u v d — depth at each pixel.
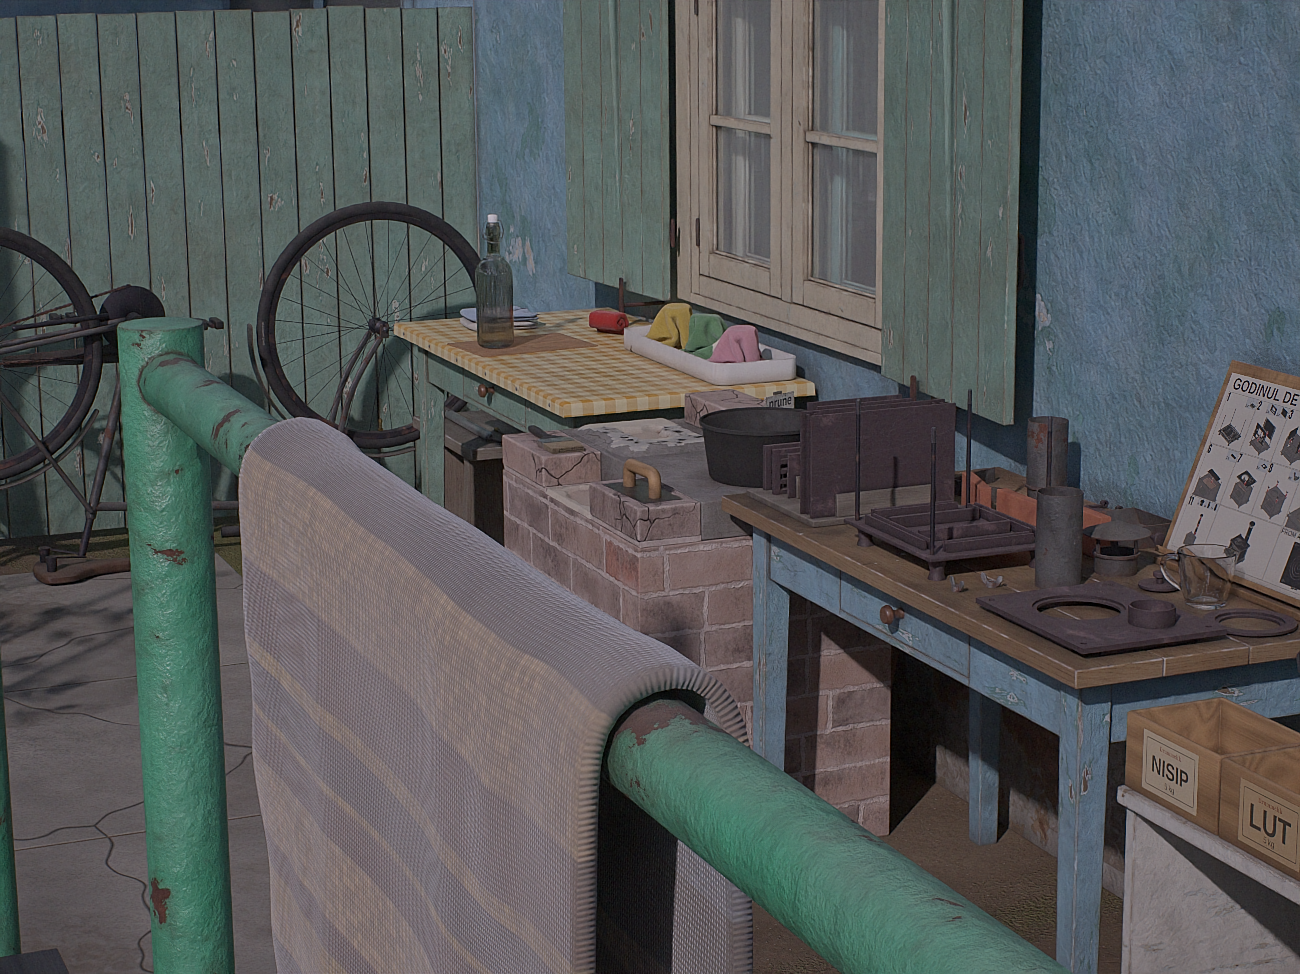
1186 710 3.560
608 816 0.885
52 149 7.061
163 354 1.385
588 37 6.311
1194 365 4.223
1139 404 4.388
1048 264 4.623
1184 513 4.060
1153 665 3.562
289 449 1.106
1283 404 3.922
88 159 7.104
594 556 4.798
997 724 4.812
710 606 4.666
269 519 1.100
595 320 6.168
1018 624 3.735
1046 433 4.447
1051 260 4.612
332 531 1.017
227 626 6.412
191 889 1.454
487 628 0.853
